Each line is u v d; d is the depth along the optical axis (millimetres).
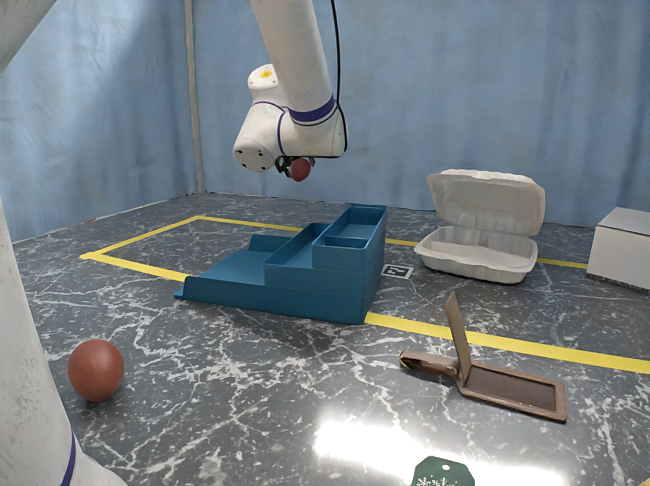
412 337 482
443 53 1043
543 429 319
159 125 1310
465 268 656
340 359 438
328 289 507
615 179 934
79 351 346
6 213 862
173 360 431
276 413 352
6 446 112
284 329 503
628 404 337
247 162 827
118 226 1026
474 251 753
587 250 809
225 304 565
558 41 899
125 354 438
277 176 1394
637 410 327
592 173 970
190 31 1323
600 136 933
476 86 1024
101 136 1098
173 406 356
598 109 913
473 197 775
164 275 682
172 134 1375
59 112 948
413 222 1048
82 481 162
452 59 1037
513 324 506
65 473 146
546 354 433
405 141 1164
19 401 123
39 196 938
